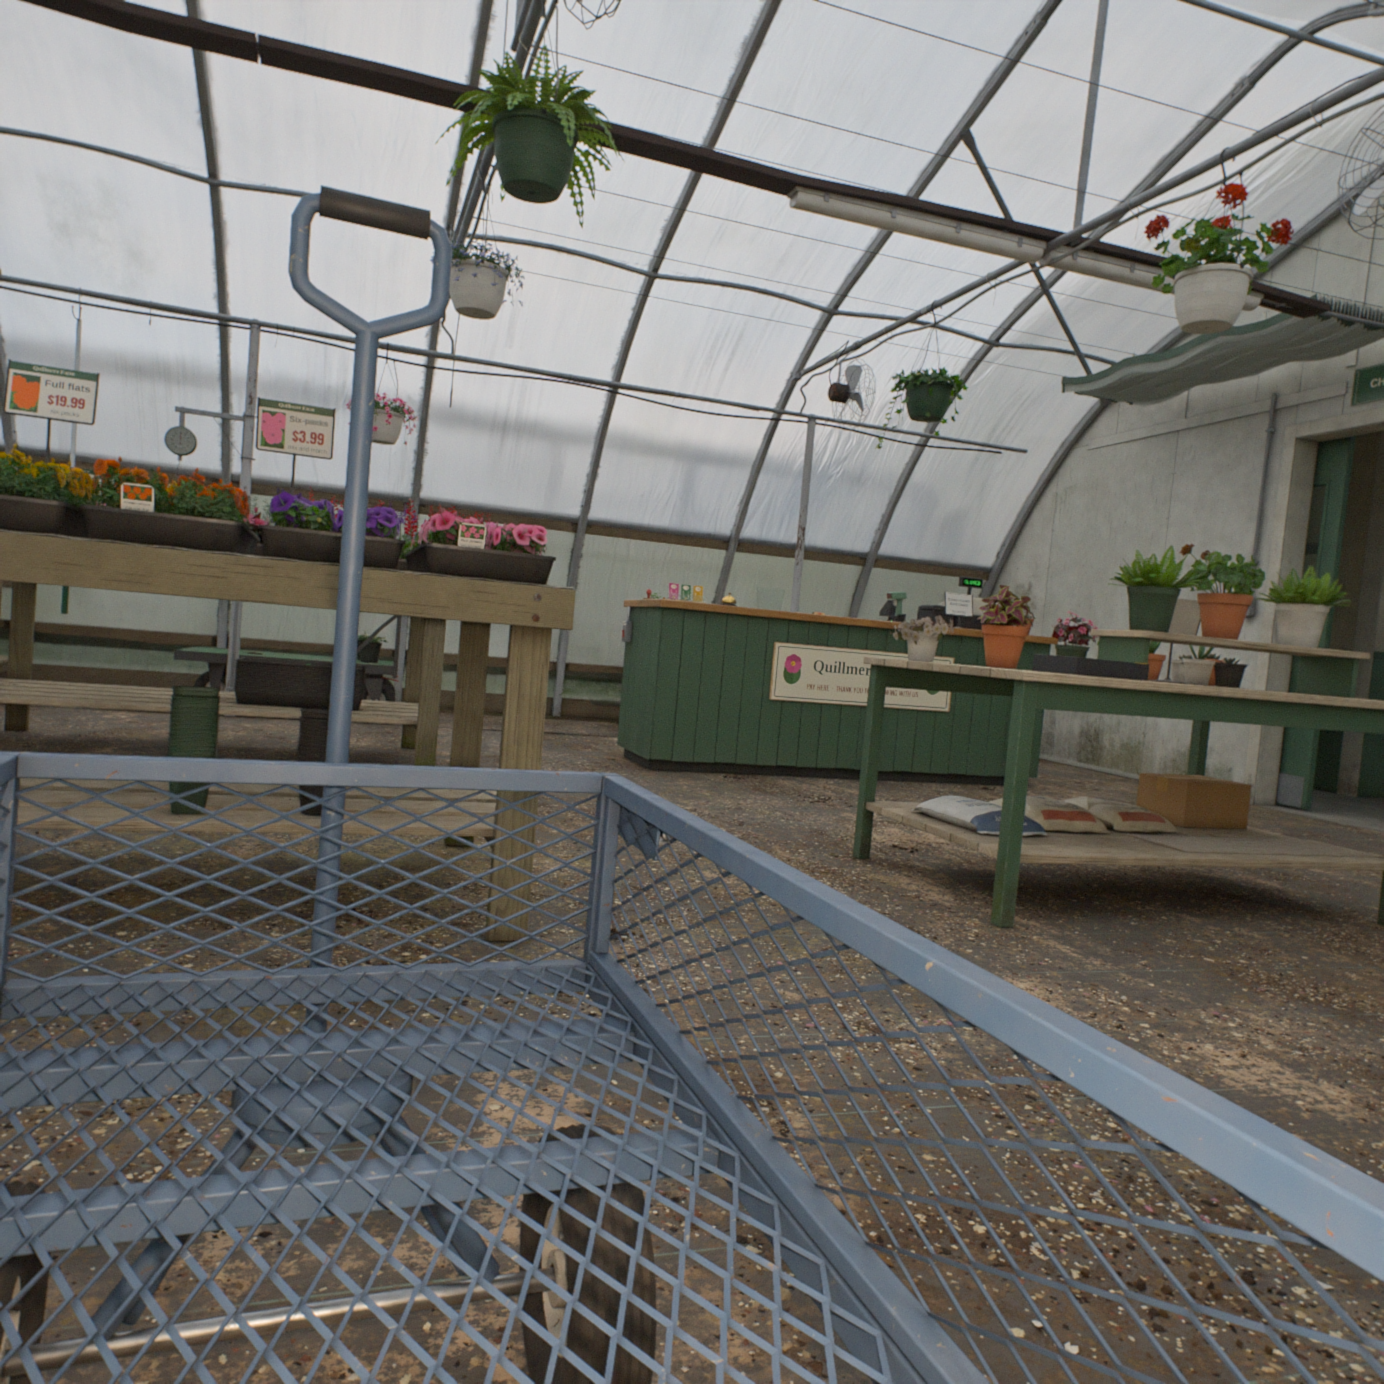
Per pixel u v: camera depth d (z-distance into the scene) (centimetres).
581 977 109.7
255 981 98.5
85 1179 127.9
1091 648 784.0
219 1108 73.1
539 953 227.9
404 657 789.6
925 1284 120.4
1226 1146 36.1
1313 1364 113.8
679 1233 126.5
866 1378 104.4
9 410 250.4
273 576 209.8
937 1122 162.4
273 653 717.7
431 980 104.3
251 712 441.3
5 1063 77.3
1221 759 664.9
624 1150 72.7
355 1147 139.9
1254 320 665.6
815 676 571.5
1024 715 282.8
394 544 218.3
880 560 868.8
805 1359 106.3
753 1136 71.5
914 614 904.6
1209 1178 153.2
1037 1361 109.5
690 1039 186.6
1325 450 631.3
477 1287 92.0
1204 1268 129.5
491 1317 108.3
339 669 104.9
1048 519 841.9
